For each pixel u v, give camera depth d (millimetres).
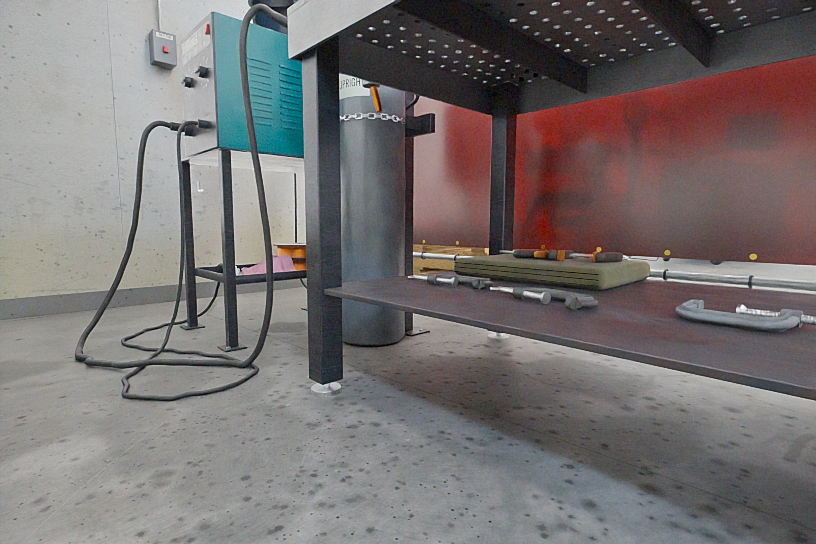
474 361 1274
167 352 1352
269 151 1472
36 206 1835
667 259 4631
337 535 563
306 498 639
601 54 1165
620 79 1208
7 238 1782
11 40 1742
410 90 1203
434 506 622
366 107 1324
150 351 1362
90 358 1227
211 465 725
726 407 960
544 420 894
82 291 1967
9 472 702
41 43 1804
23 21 1761
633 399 1002
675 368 478
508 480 685
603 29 1015
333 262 992
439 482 679
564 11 939
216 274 1482
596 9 921
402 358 1300
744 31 1007
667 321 665
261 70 1430
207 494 647
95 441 803
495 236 1461
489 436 826
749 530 575
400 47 1123
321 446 787
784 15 944
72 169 1907
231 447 783
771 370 444
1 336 1534
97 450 771
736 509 617
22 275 1823
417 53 1163
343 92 1346
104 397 1004
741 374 435
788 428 862
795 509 618
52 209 1872
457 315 704
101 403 971
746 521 592
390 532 569
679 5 887
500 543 550
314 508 616
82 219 1945
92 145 1948
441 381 1112
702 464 732
